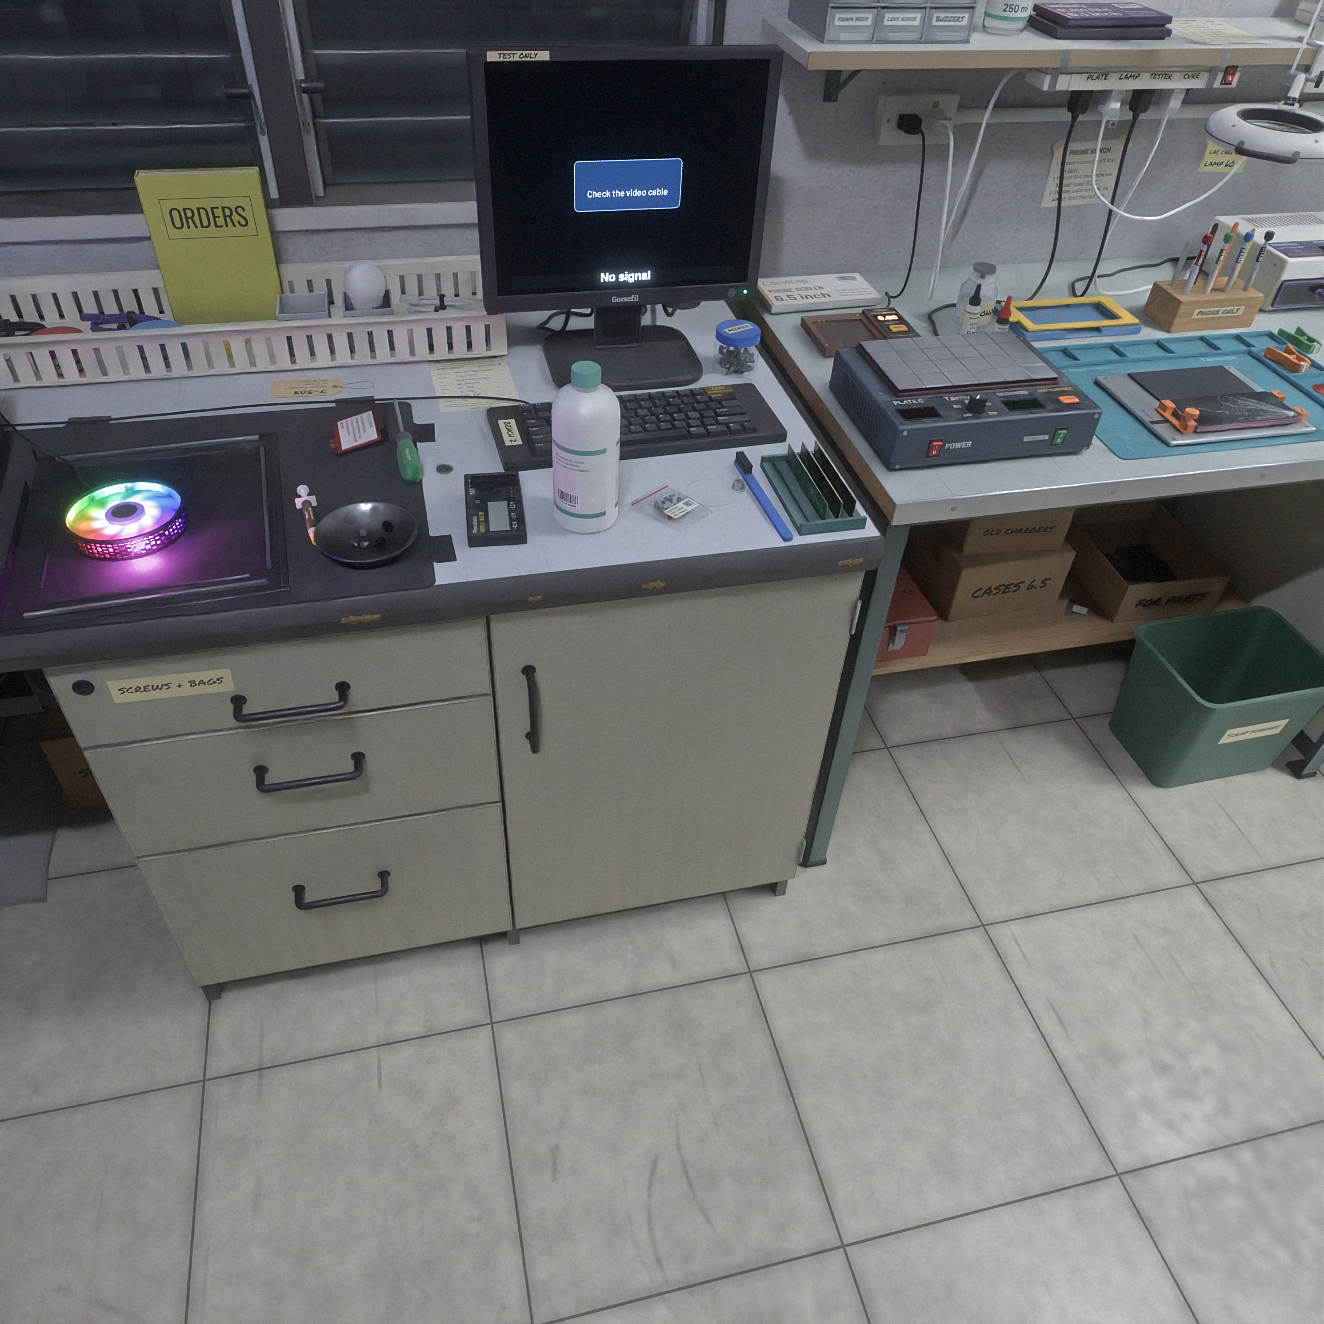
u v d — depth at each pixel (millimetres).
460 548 1129
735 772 1430
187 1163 1371
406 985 1573
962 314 1579
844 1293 1294
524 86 1189
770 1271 1308
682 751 1374
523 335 1511
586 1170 1388
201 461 1222
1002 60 1374
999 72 1580
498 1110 1441
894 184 1659
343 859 1356
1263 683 1993
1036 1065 1526
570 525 1150
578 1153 1404
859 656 1443
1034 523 1906
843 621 1281
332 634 1109
